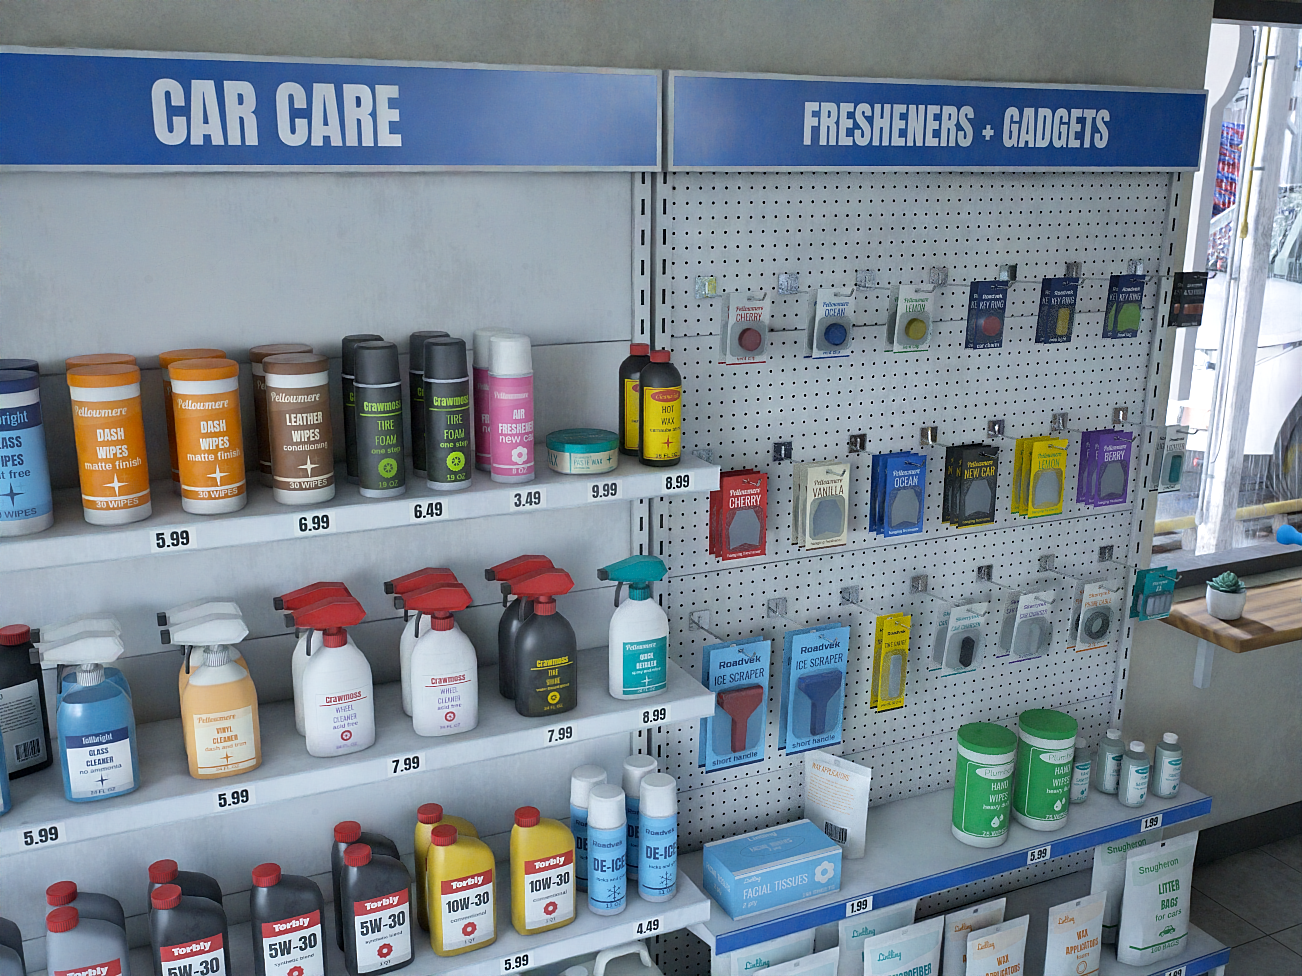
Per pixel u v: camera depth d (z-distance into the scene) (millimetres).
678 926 2182
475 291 2047
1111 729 2732
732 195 2203
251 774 1822
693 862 2461
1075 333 2611
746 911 2283
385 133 1880
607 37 2108
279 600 1881
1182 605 2992
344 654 1854
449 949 2036
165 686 1984
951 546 2603
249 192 1866
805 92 2160
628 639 2047
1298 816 3429
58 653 1696
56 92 1687
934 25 2370
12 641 1771
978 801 2495
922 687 2660
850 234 2324
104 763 1731
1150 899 2631
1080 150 2441
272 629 2036
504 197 2031
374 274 1972
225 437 1703
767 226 2247
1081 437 2536
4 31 1743
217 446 1698
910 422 2484
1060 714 2605
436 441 1836
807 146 2186
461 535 2137
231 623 1785
